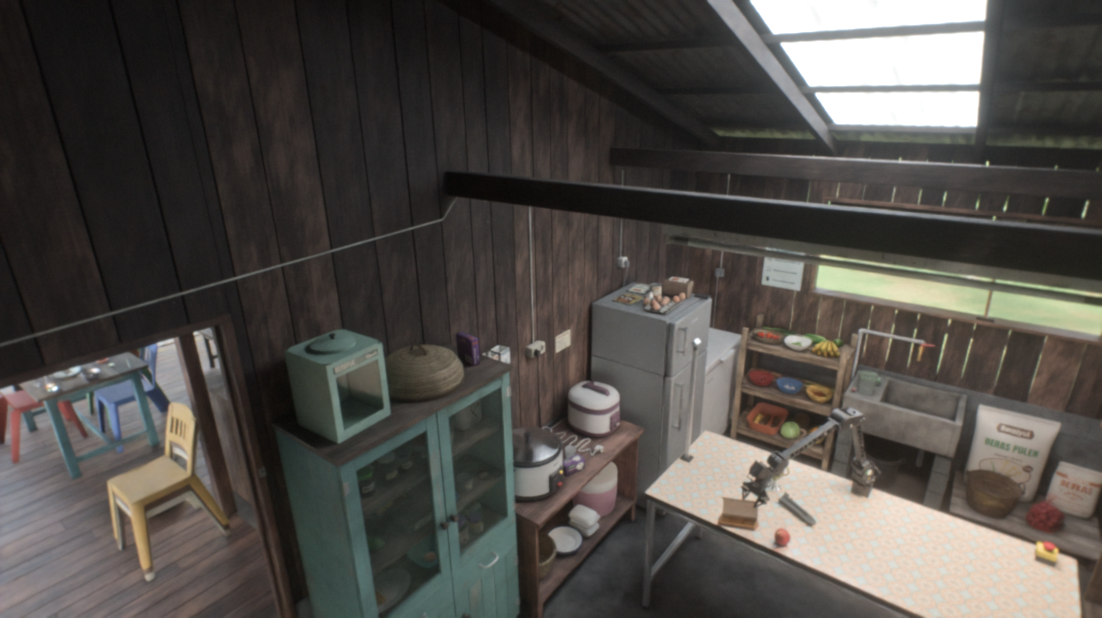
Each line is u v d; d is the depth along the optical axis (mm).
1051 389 3782
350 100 2158
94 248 1621
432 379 2286
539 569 3180
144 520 3435
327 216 2176
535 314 3368
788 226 1778
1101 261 1372
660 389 3649
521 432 3172
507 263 3073
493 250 2964
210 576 3529
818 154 4212
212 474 3896
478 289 2930
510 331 3209
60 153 1522
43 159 1497
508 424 2670
